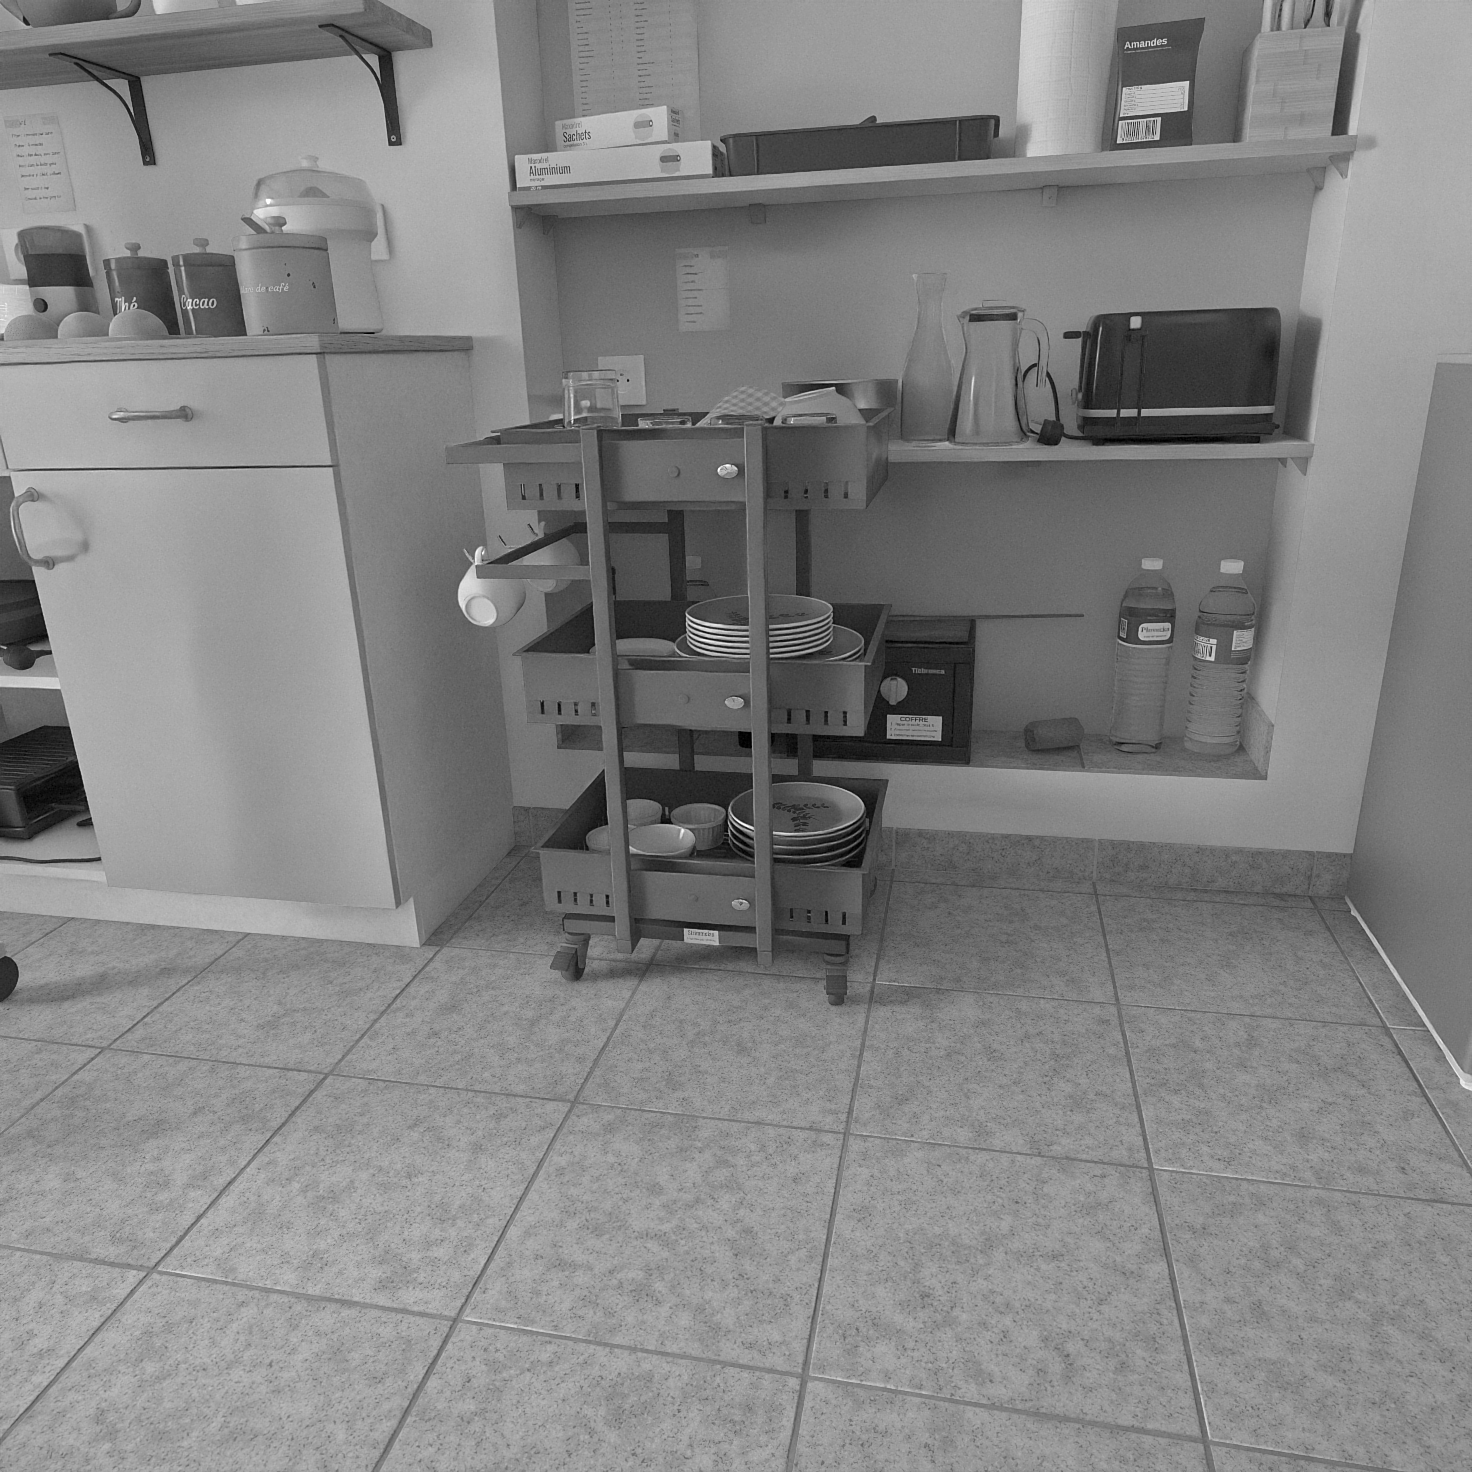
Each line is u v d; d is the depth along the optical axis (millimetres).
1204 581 1877
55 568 1608
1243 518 1832
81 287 1794
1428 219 1496
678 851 1579
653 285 1909
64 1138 1346
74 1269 1149
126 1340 1062
